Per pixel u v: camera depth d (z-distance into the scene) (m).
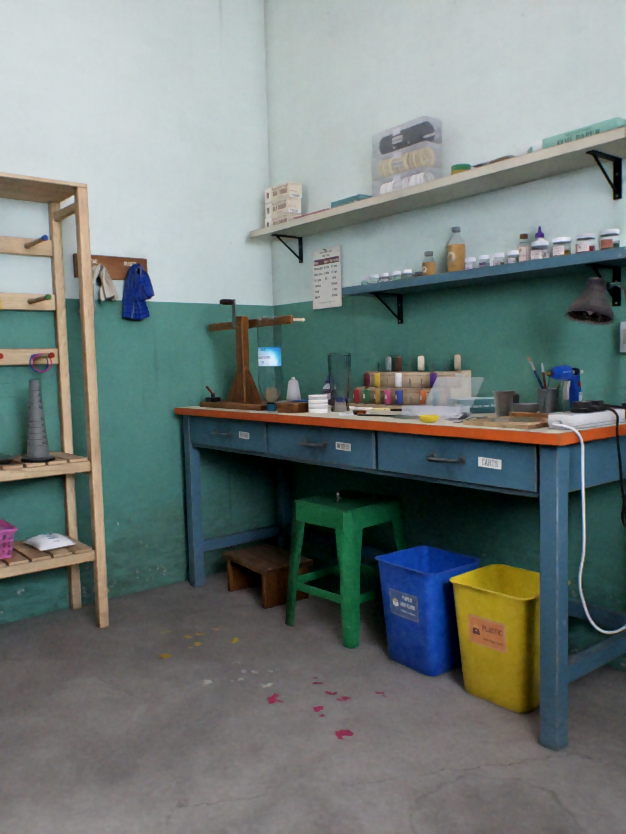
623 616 2.057
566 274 2.180
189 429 2.974
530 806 1.496
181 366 3.070
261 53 3.250
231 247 3.199
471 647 1.972
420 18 2.551
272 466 3.396
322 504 2.445
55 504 2.758
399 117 2.661
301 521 2.508
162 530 3.049
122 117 2.855
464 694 2.003
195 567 3.022
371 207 2.579
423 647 2.118
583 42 2.085
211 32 3.086
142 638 2.477
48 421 2.727
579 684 2.045
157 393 3.005
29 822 1.486
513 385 2.356
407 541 2.784
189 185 3.054
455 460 1.842
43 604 2.747
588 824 1.434
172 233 3.015
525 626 1.842
